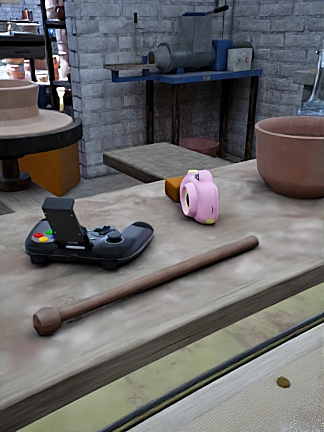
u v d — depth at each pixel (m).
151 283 0.500
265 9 3.407
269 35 3.424
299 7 3.191
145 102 3.444
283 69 3.386
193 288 0.513
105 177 3.411
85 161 3.320
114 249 0.543
